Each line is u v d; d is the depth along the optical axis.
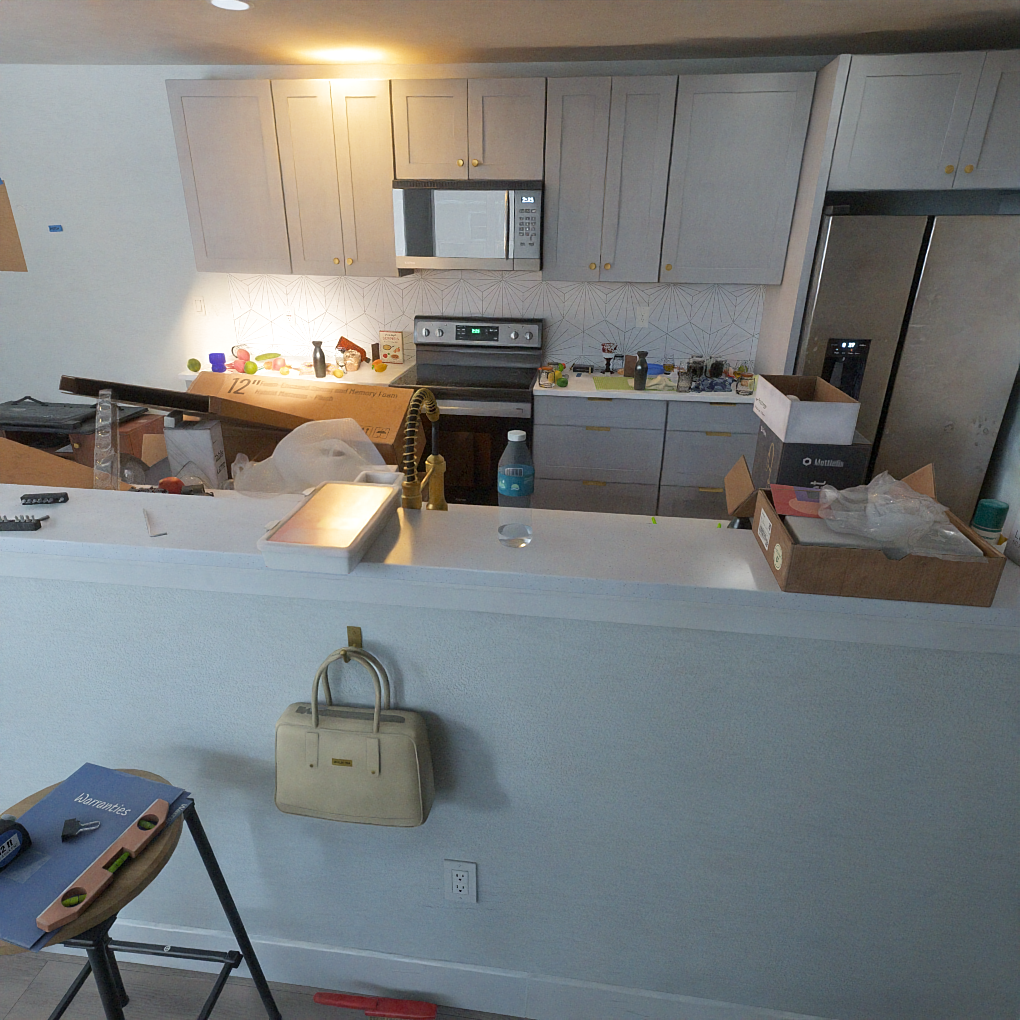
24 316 4.393
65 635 1.336
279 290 4.108
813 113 3.116
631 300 3.867
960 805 1.216
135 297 4.248
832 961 1.402
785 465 1.557
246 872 1.535
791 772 1.237
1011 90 2.795
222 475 2.588
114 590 1.279
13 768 1.500
